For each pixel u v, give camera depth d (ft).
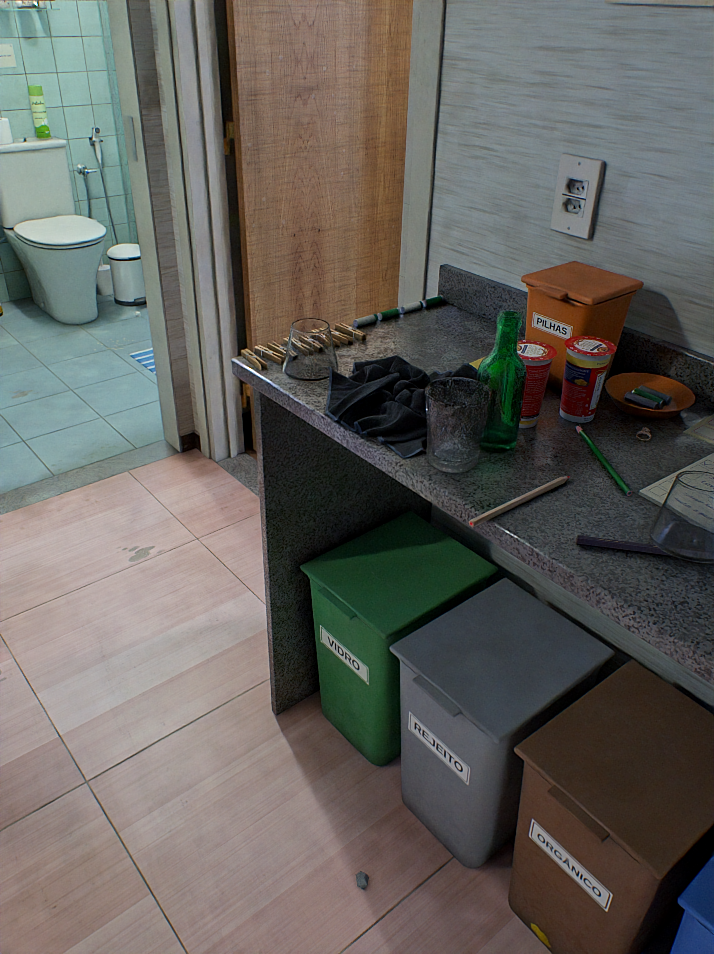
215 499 8.228
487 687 4.238
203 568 7.254
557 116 3.991
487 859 4.851
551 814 3.885
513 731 4.007
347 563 5.126
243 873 4.773
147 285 8.194
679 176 3.598
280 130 7.403
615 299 3.677
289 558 5.123
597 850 3.680
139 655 6.301
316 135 7.679
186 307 8.133
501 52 4.127
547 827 3.958
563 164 4.015
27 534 7.646
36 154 11.904
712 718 4.087
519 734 4.139
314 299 8.561
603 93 3.755
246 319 8.205
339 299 8.793
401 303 5.433
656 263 3.830
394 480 5.486
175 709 5.840
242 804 5.174
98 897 4.631
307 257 8.253
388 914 4.579
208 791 5.253
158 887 4.689
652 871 3.381
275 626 5.336
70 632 6.508
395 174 8.530
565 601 5.122
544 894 4.223
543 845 4.049
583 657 4.444
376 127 8.097
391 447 3.400
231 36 6.771
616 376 3.907
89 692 5.963
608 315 3.732
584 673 4.342
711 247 3.590
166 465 8.788
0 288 12.984
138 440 9.255
